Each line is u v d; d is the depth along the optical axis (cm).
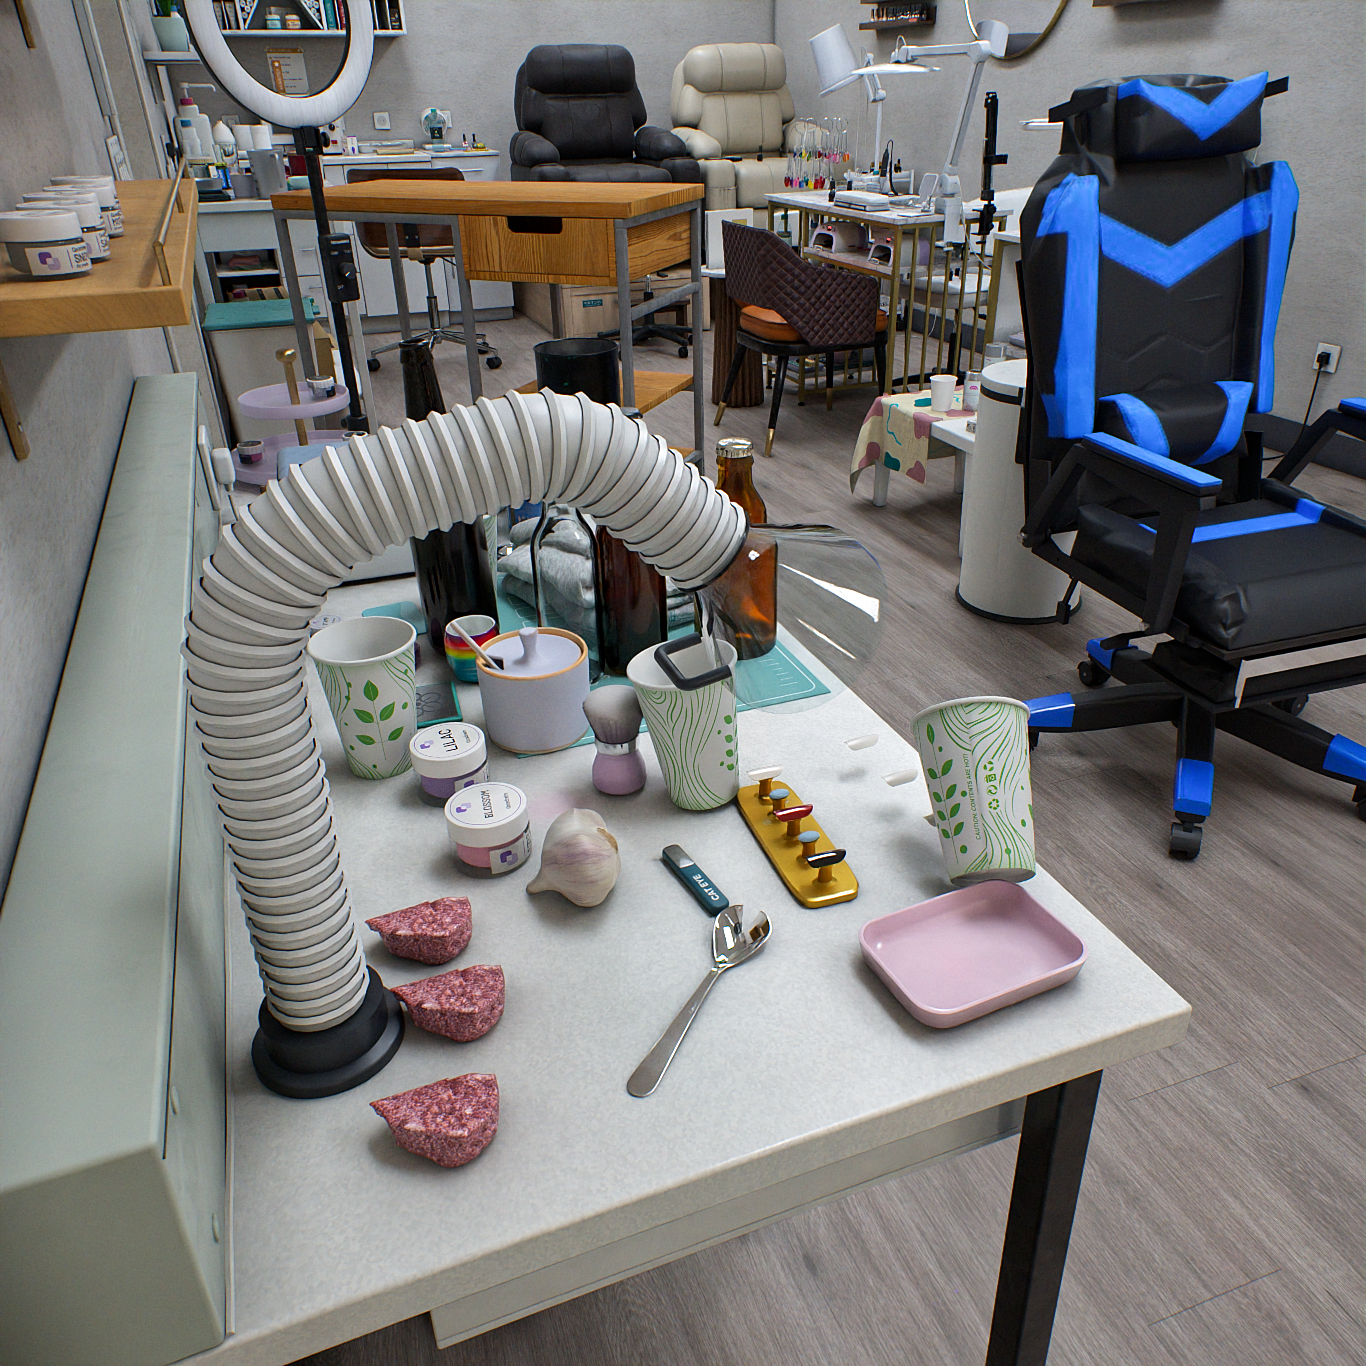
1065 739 232.8
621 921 71.3
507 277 280.9
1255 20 379.8
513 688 86.1
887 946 68.1
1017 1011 63.7
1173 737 232.6
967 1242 133.8
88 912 54.2
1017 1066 60.4
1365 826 204.3
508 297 657.1
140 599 87.5
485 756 84.0
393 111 638.9
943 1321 125.6
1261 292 210.3
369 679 81.7
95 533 101.7
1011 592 279.1
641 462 51.9
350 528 48.4
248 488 151.2
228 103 610.3
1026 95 489.9
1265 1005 166.2
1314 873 192.8
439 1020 62.2
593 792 84.4
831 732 91.3
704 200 602.8
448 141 655.2
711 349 579.8
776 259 383.9
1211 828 204.6
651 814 81.6
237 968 68.5
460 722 94.2
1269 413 401.4
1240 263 211.7
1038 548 217.4
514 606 114.7
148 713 71.4
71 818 61.3
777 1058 61.1
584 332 599.1
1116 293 205.6
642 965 67.7
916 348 568.5
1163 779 219.0
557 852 70.8
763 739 90.5
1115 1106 150.6
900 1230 135.3
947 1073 59.9
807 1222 136.4
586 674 89.4
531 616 112.4
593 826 72.7
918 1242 133.9
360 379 411.5
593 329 600.1
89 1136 42.7
